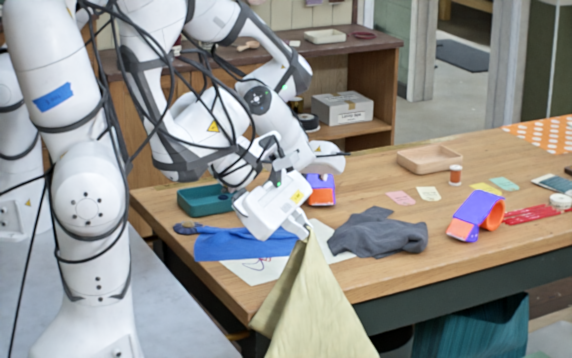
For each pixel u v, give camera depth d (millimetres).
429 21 6099
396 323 2082
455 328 2576
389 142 4307
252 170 1647
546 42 4901
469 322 2567
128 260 1483
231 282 1913
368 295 1931
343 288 1898
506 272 2201
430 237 2128
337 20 4364
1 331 1646
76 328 1462
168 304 1761
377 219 2162
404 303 2074
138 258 1937
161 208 2254
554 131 2855
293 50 2107
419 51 6154
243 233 2116
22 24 1293
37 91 1329
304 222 1696
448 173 2504
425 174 2494
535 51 4990
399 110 6087
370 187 2402
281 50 2073
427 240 2064
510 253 2095
